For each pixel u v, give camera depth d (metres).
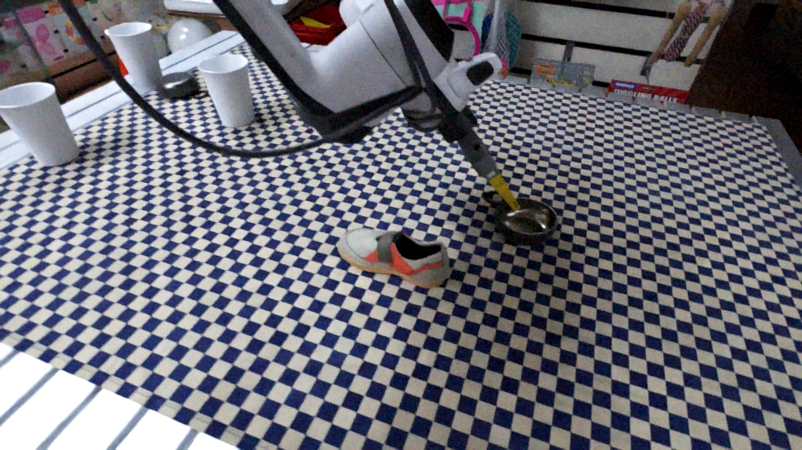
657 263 0.566
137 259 0.550
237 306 0.499
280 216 0.619
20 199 0.635
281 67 0.390
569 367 0.450
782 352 0.469
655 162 0.750
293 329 0.477
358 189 0.672
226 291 0.515
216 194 0.654
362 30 0.415
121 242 0.572
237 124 0.802
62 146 0.691
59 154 0.693
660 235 0.607
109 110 0.848
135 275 0.530
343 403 0.415
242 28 0.353
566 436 0.397
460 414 0.410
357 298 0.511
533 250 0.579
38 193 0.646
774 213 0.651
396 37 0.405
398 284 0.529
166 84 0.873
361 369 0.443
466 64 0.518
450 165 0.727
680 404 0.422
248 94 0.785
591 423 0.406
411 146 0.770
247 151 0.349
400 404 0.416
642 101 0.933
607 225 0.621
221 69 0.793
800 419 0.413
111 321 0.479
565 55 1.222
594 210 0.646
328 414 0.407
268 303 0.503
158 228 0.595
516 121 0.849
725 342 0.477
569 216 0.634
